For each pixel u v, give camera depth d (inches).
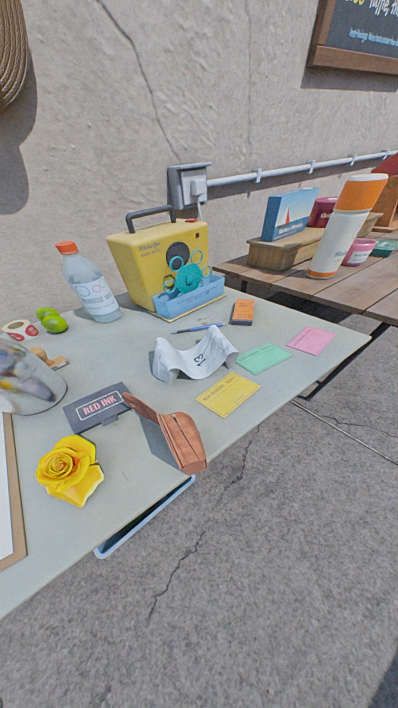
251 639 23.02
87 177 19.45
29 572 9.06
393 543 27.60
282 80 22.98
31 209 18.81
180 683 21.43
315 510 30.72
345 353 16.97
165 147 21.20
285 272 28.85
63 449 11.00
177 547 28.97
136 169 21.10
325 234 22.78
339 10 21.20
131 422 13.94
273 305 23.00
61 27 13.77
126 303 25.92
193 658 22.43
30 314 24.85
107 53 15.45
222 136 23.42
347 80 27.11
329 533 28.79
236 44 18.98
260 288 50.01
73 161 18.24
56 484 10.97
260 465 35.69
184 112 20.18
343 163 35.90
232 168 26.51
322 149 32.37
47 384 13.79
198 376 16.23
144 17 15.29
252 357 17.34
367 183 18.13
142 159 20.82
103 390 15.40
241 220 32.94
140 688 21.40
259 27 19.07
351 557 26.96
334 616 23.75
